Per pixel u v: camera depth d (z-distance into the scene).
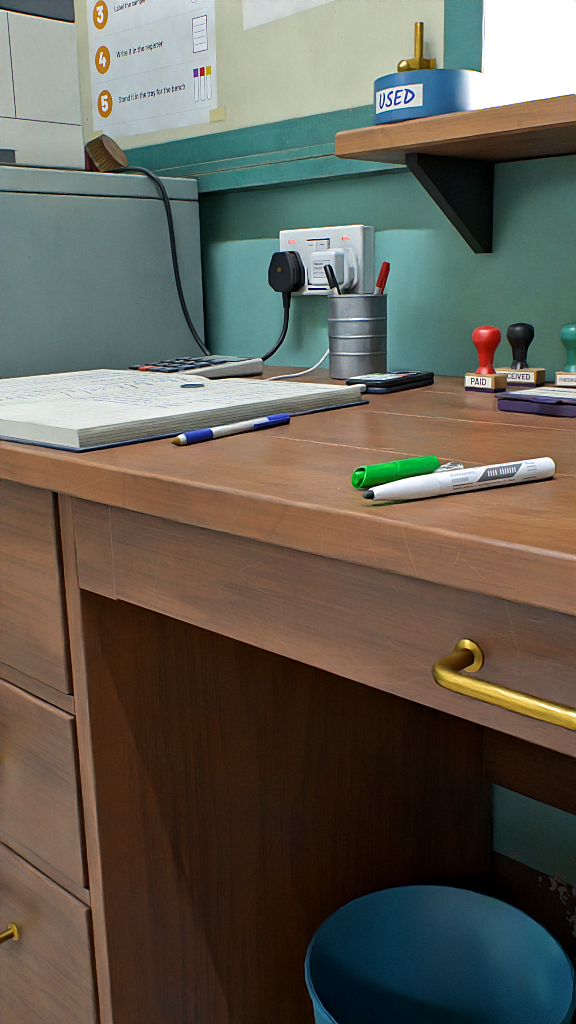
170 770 0.840
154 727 0.820
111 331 1.308
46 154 1.247
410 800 1.113
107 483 0.652
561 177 1.053
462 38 1.066
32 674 0.813
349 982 0.992
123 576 0.691
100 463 0.658
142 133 1.478
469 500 0.520
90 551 0.723
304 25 1.222
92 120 1.558
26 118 1.220
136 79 1.464
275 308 1.391
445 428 0.770
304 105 1.245
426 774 1.129
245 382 0.999
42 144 1.241
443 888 1.009
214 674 0.861
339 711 0.996
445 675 0.454
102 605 0.763
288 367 1.348
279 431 0.777
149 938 0.851
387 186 1.216
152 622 0.802
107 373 1.142
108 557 0.707
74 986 0.864
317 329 1.342
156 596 0.667
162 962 0.867
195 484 0.587
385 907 1.008
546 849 1.229
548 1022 0.931
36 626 0.793
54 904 0.862
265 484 0.575
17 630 0.818
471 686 0.443
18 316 1.208
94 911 0.820
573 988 0.862
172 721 0.833
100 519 0.706
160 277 1.353
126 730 0.799
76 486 0.680
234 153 1.343
